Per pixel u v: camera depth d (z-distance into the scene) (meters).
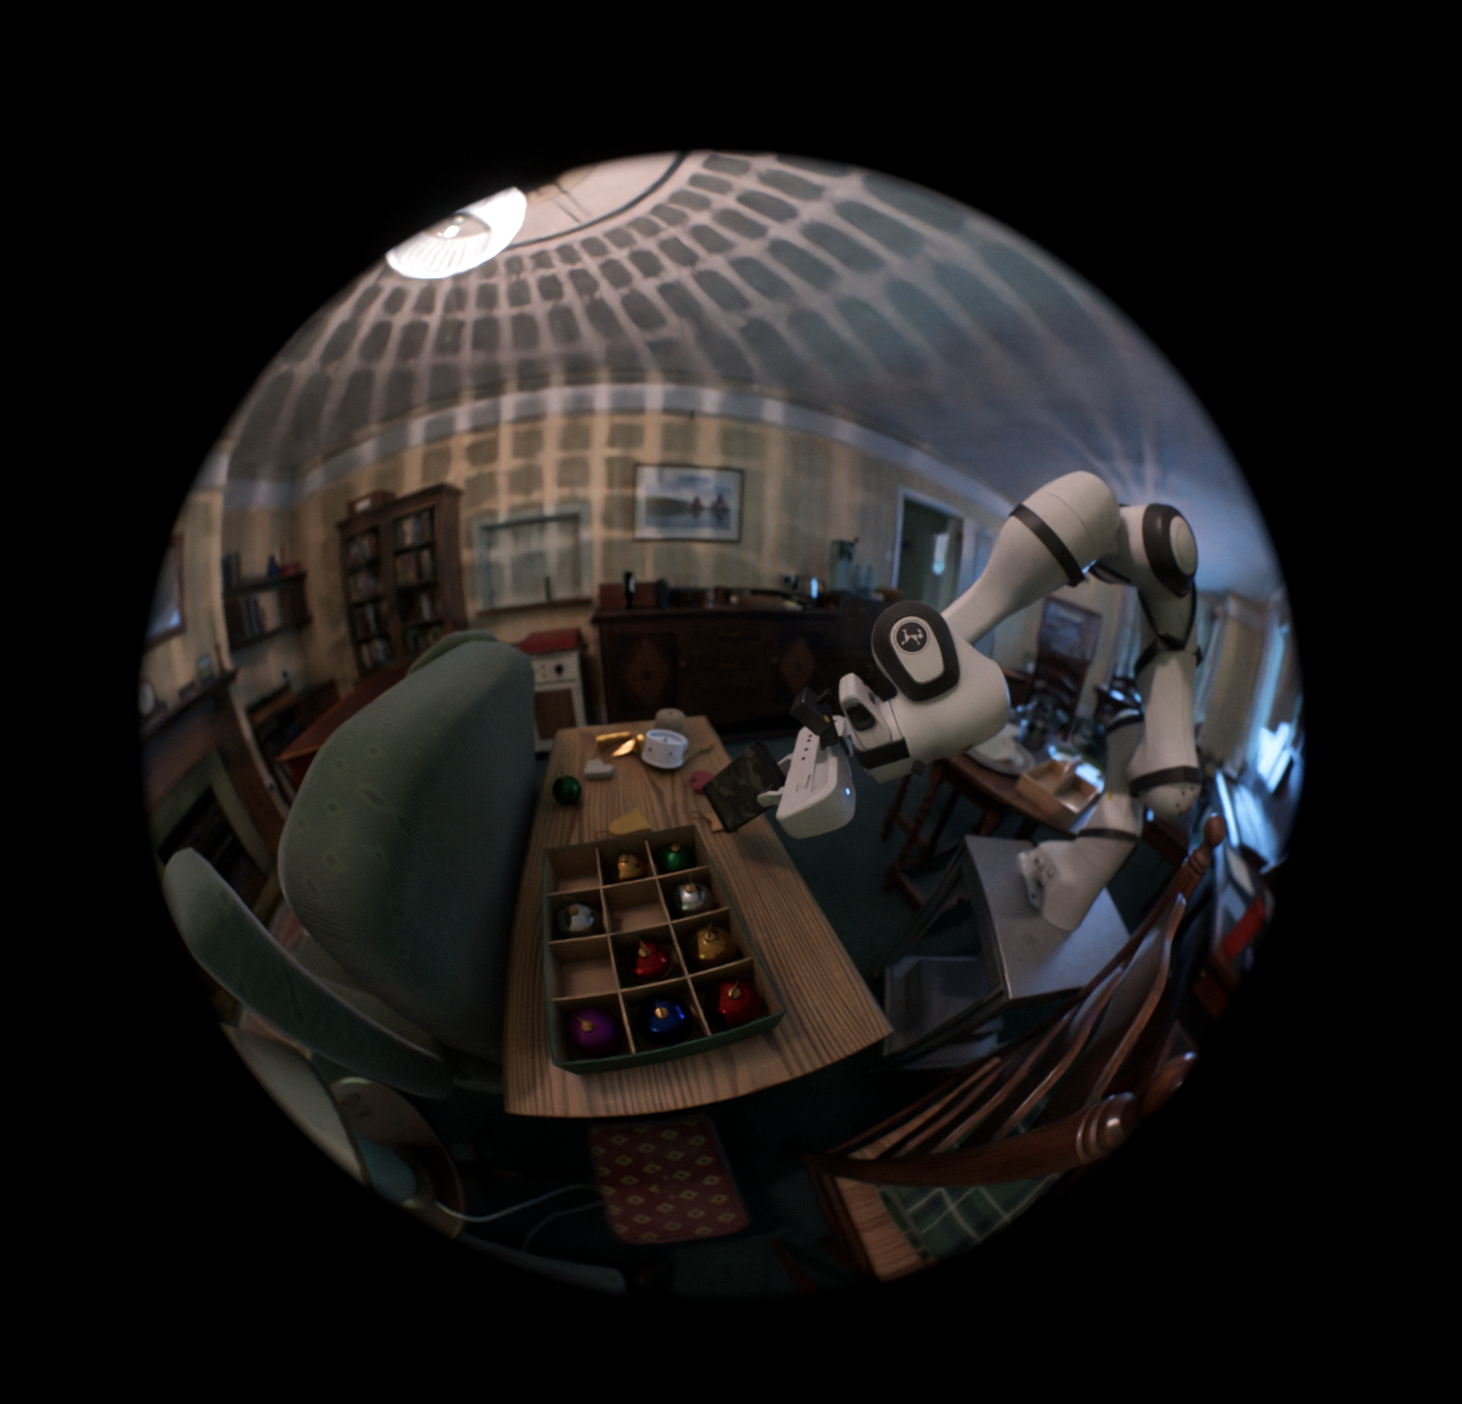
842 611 2.180
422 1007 0.179
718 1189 0.211
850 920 1.113
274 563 0.746
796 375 1.401
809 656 2.170
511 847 0.537
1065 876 0.356
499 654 0.498
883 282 0.412
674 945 0.347
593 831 0.565
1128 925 0.658
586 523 1.830
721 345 1.117
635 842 0.476
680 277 0.533
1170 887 0.124
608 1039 0.223
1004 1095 0.121
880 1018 0.275
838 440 1.915
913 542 3.970
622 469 1.735
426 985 0.177
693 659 1.967
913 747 0.315
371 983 0.145
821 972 0.343
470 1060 0.269
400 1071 0.126
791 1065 0.237
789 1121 0.474
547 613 2.031
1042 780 0.689
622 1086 0.207
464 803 0.325
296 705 1.132
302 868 0.108
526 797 0.683
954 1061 0.469
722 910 0.376
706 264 0.454
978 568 2.660
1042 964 0.296
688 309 0.778
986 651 3.135
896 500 2.273
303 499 0.801
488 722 0.410
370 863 0.151
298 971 0.075
